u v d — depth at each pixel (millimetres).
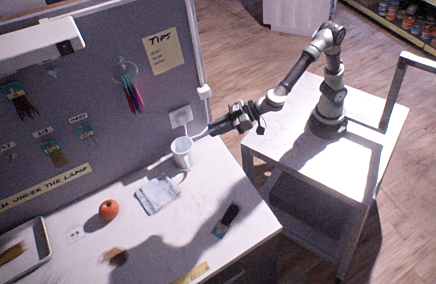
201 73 1270
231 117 1119
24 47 801
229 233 1208
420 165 2389
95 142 1168
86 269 1135
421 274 1909
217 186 1335
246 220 1240
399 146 2500
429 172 2350
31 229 1228
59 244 1193
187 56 1208
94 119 1150
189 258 1153
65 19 880
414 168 2373
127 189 1333
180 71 1229
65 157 1144
